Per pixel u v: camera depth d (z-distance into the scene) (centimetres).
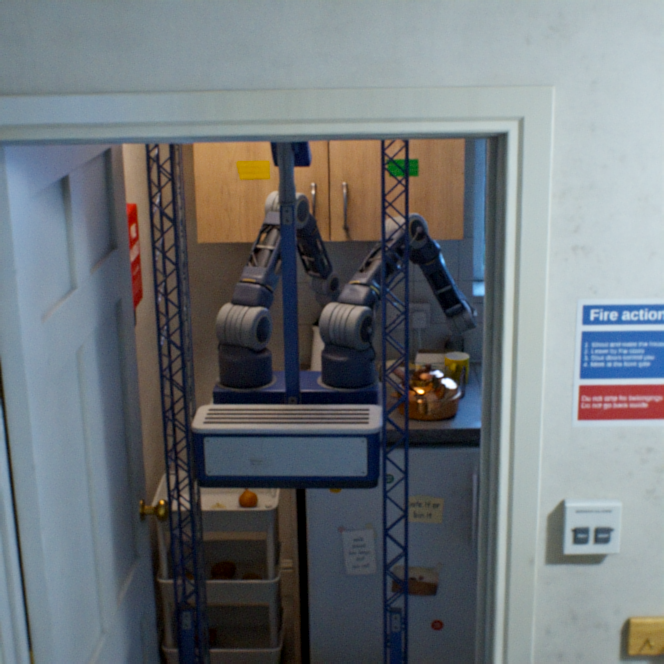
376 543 362.0
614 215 167.8
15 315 187.2
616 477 179.7
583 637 187.9
